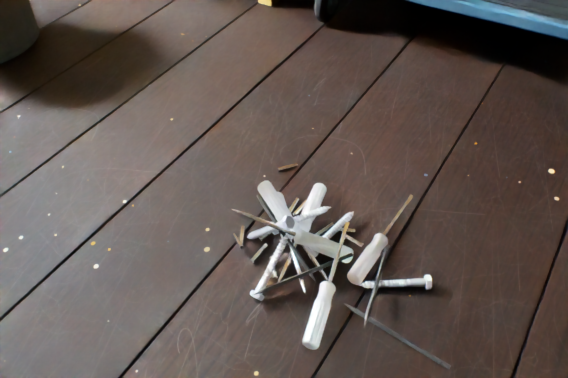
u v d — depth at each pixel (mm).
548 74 1034
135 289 735
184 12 1296
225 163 905
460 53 1103
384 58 1105
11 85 1112
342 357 648
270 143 935
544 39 1122
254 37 1194
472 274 722
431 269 731
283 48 1154
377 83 1045
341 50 1136
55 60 1173
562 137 905
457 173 858
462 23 1187
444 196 824
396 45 1138
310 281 729
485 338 656
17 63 1173
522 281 710
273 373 639
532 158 873
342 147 918
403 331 668
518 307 683
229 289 727
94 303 723
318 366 643
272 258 712
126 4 1344
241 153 921
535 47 1103
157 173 897
